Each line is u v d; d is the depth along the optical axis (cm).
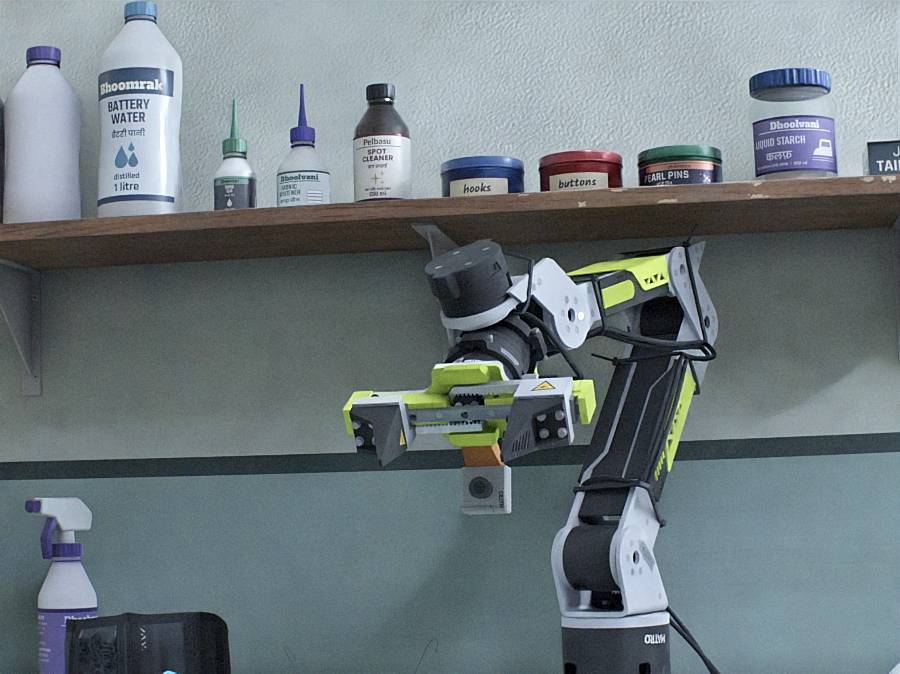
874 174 160.0
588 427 174.8
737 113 175.5
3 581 182.8
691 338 160.1
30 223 165.0
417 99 180.9
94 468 182.4
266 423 180.0
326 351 179.7
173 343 182.4
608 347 175.2
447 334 174.8
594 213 159.6
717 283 174.2
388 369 178.5
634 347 161.4
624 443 153.8
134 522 181.1
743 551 171.1
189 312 182.5
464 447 131.5
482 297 133.9
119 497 181.6
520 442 122.5
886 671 167.7
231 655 178.1
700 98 176.3
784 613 169.8
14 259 177.0
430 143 180.2
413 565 176.1
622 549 145.6
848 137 173.5
